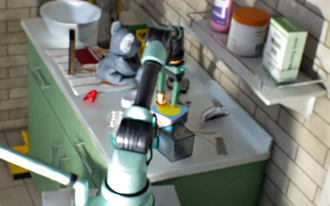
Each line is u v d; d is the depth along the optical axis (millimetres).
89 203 1452
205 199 1987
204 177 1934
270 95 1651
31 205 2949
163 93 2020
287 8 1819
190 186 1928
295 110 1759
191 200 1961
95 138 1948
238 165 1972
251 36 1799
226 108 2178
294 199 1913
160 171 1835
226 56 1825
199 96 2239
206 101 2214
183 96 2227
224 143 1996
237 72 1747
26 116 3470
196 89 2281
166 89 2258
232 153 1954
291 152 1894
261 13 1828
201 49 2319
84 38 2548
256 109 2037
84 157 2157
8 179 3095
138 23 2602
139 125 1445
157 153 1911
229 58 1816
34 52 2605
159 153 1912
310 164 1818
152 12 2667
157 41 1540
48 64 2340
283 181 1953
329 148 1732
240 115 2100
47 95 2505
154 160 1878
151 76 1509
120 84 2232
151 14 2679
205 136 2018
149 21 2668
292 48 1654
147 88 1494
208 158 1917
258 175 2036
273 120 1958
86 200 1443
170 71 1917
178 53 1894
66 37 2511
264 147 1995
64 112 2311
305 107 1770
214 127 2072
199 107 2173
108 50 2473
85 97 2119
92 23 2490
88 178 2147
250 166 1998
